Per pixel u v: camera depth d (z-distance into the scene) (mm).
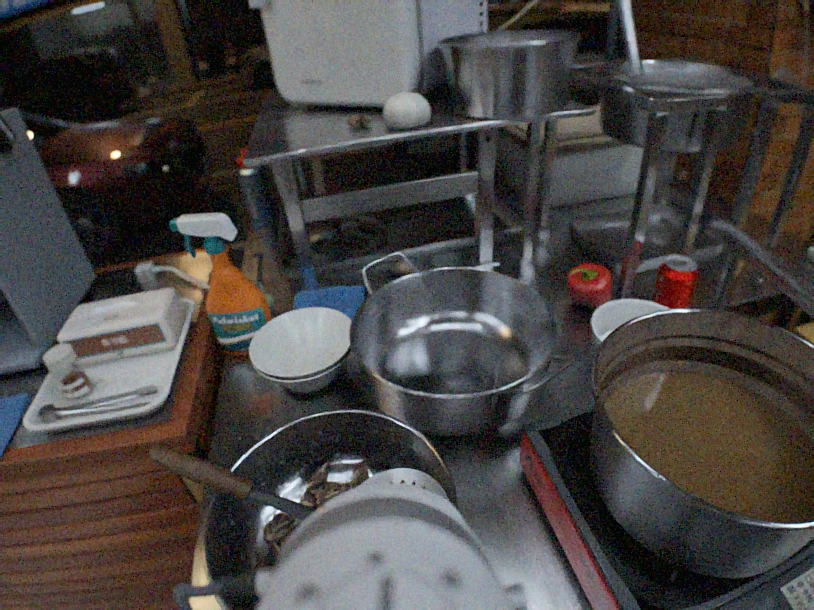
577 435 507
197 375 739
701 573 346
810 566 344
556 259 989
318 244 1123
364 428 574
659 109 628
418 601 88
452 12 842
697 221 756
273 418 695
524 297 732
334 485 536
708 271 894
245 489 473
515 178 1283
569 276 833
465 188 903
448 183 891
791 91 655
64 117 4535
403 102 726
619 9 815
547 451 501
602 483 408
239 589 164
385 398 609
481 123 738
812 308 551
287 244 1155
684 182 1268
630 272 791
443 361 760
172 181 3669
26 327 763
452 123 752
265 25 900
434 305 826
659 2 1247
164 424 654
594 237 993
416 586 94
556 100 729
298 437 568
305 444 579
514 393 520
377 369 746
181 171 3758
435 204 1296
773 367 434
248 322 779
